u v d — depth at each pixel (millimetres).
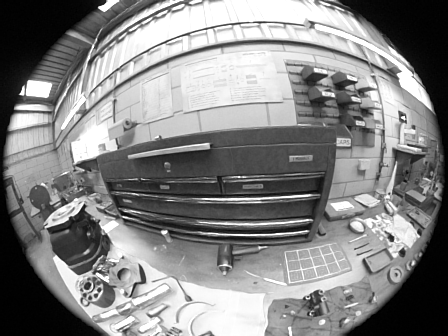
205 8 331
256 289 249
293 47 435
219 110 686
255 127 310
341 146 405
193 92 666
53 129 1294
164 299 203
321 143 292
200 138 346
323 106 543
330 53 370
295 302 162
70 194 955
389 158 481
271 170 338
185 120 741
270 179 350
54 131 1345
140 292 207
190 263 382
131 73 663
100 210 711
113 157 442
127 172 447
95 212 714
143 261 358
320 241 380
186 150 336
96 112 859
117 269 249
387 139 447
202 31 478
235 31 441
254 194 406
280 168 331
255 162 340
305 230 391
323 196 329
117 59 620
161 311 147
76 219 252
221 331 102
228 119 695
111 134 745
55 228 152
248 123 683
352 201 515
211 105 678
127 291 175
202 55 565
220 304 202
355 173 619
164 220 534
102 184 1177
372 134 489
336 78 413
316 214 355
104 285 149
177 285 270
